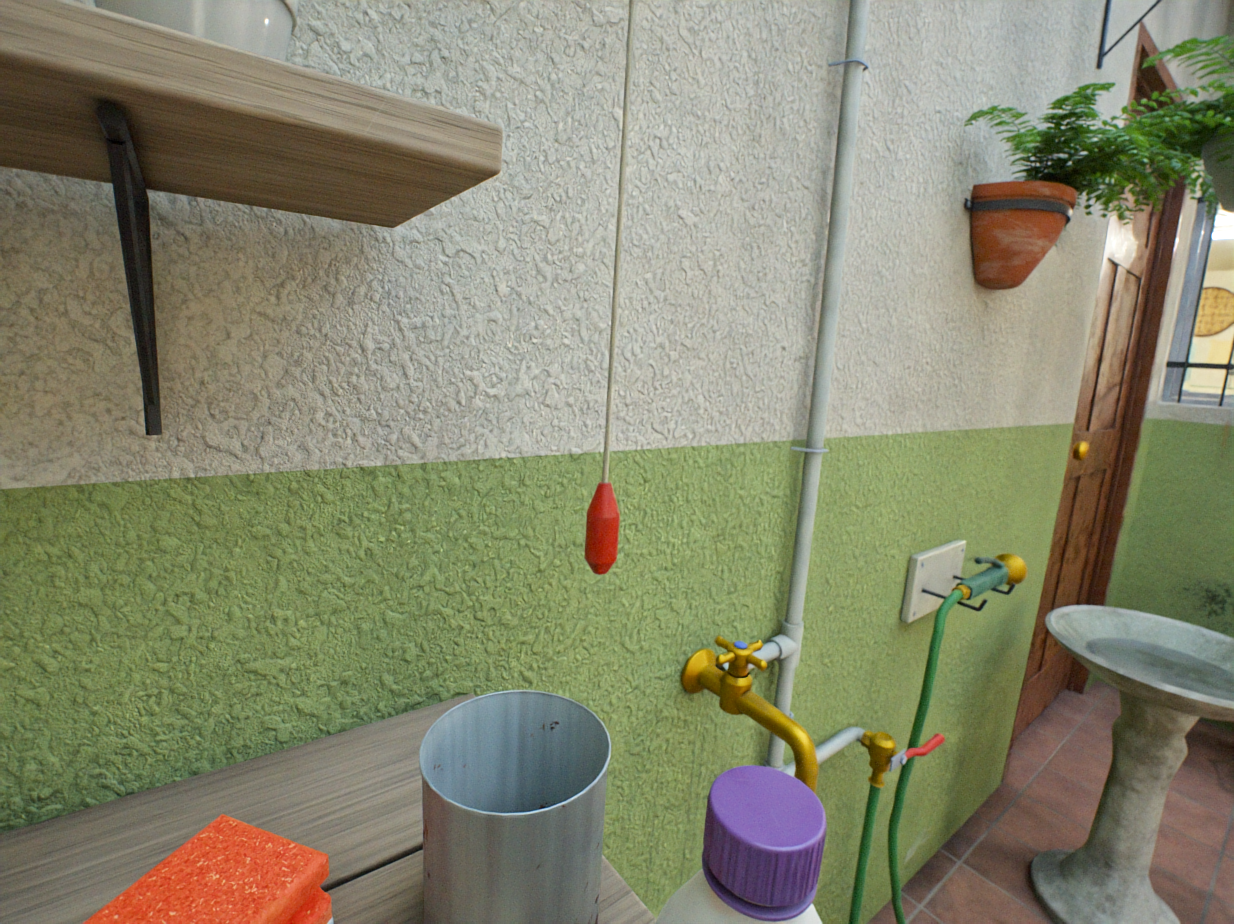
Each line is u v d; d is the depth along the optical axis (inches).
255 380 14.39
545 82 17.63
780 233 25.27
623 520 22.58
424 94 15.60
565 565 21.26
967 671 49.59
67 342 12.10
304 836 12.90
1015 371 44.57
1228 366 74.11
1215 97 72.78
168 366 13.26
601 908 11.68
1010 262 35.81
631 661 24.17
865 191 28.59
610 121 19.24
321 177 10.72
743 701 24.00
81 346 12.25
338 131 8.47
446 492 18.01
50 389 12.06
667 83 20.35
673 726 26.56
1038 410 49.33
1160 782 43.50
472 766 11.88
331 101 8.32
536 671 21.28
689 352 23.18
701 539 25.49
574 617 21.93
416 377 16.85
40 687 12.75
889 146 29.23
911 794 46.74
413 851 12.91
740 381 25.29
